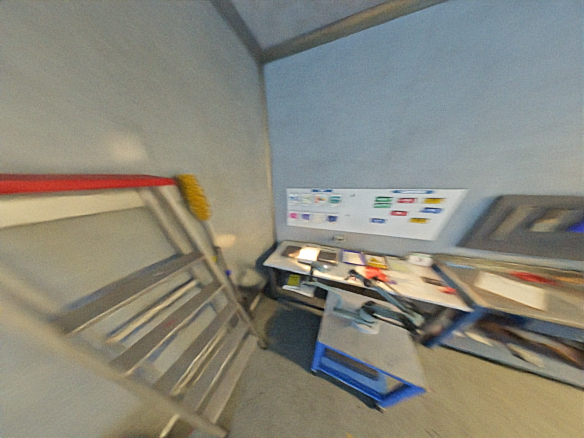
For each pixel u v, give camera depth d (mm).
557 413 834
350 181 1187
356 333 768
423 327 1068
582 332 707
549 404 867
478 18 651
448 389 936
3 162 307
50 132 349
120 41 424
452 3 655
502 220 949
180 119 607
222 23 704
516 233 957
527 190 864
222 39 719
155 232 594
